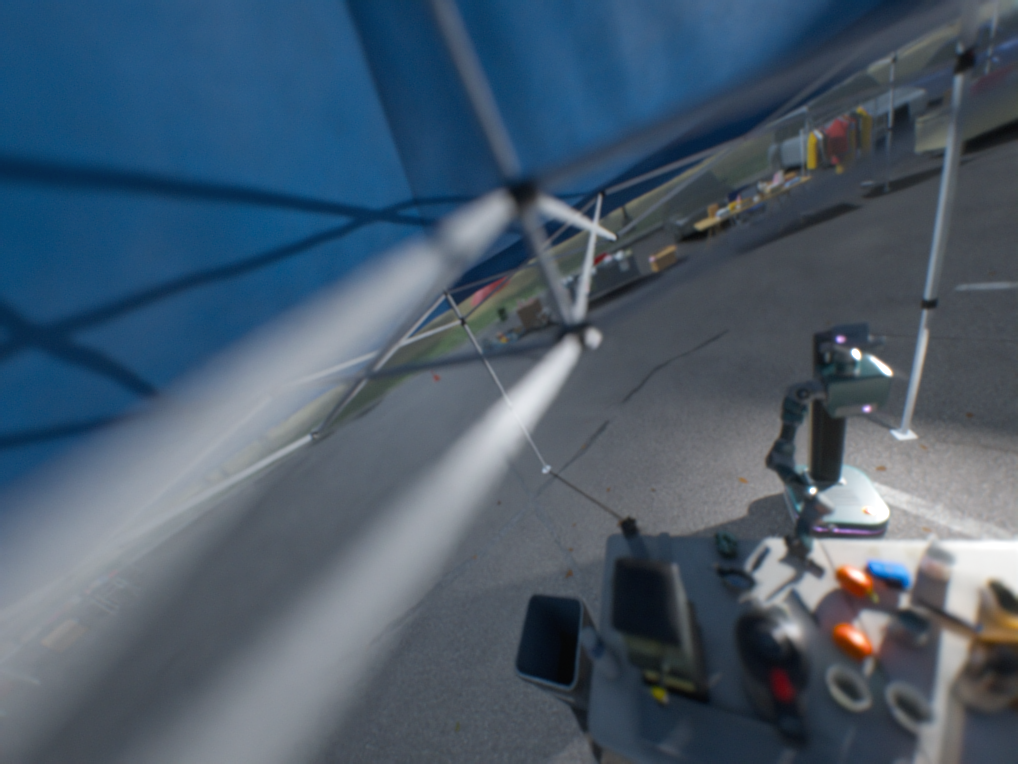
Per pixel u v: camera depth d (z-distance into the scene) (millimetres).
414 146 1007
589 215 1699
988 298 2070
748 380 2754
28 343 483
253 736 89
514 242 1947
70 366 555
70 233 447
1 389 479
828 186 309
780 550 1027
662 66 933
